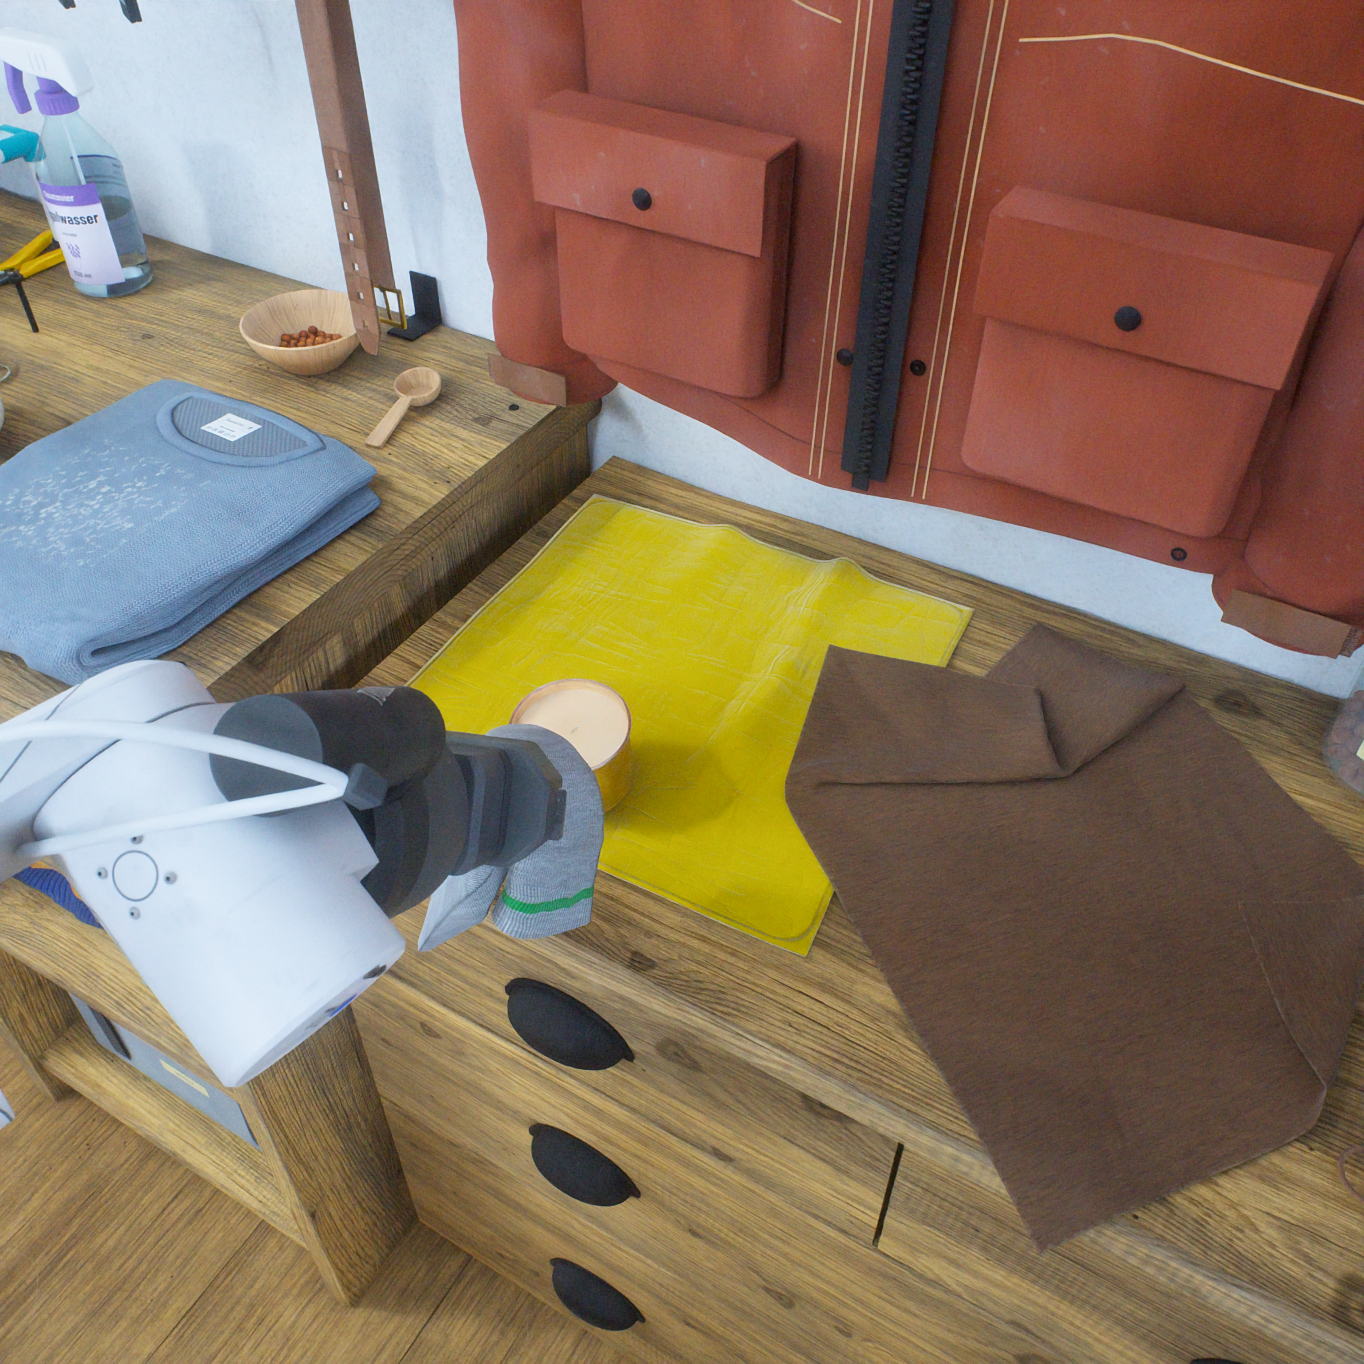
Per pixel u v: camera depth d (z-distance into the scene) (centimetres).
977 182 63.8
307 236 118.2
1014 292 61.0
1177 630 94.7
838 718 88.3
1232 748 86.5
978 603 98.2
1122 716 87.5
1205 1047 69.5
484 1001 89.2
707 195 66.7
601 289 75.0
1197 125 57.3
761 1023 70.8
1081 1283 69.7
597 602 97.9
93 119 124.1
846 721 88.1
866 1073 68.5
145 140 121.9
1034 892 77.3
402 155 106.3
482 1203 117.3
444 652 93.4
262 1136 109.5
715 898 76.8
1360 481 62.2
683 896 76.9
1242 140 57.0
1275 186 57.9
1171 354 58.9
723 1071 76.8
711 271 70.3
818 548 103.4
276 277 122.3
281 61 107.0
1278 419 64.7
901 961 73.6
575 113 68.6
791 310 73.9
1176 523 64.7
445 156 104.0
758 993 72.2
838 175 66.9
